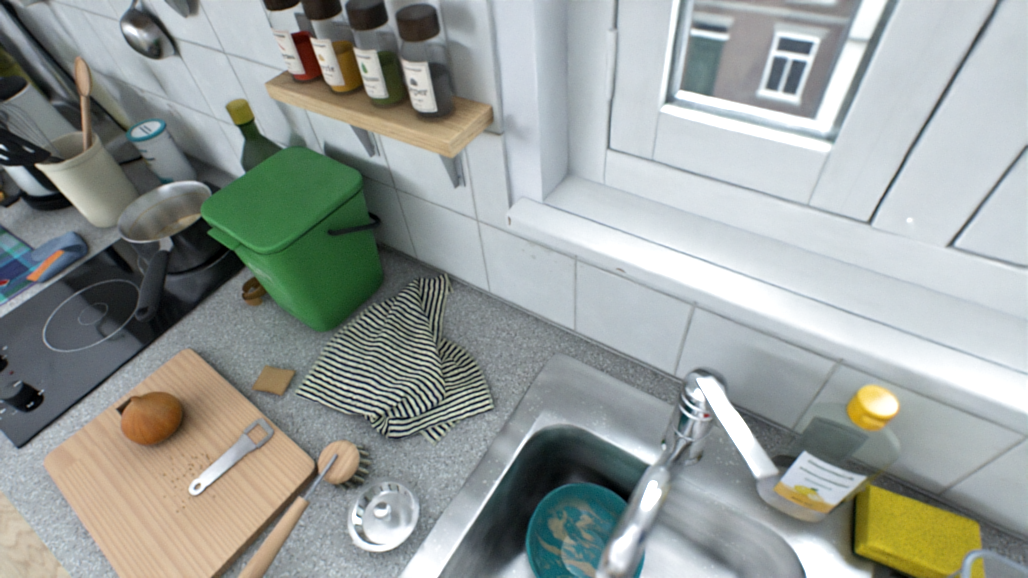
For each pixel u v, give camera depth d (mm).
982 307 479
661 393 693
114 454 687
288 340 806
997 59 361
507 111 562
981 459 511
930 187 437
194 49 836
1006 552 542
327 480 618
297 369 769
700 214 586
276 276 695
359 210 735
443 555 582
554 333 771
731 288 519
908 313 482
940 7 359
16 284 944
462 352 762
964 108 388
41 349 831
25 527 1574
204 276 908
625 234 581
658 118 539
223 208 698
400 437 679
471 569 647
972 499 553
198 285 894
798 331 488
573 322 753
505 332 780
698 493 606
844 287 507
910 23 374
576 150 625
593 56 529
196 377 757
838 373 538
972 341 457
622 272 572
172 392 743
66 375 792
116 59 1041
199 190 968
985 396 426
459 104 561
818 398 579
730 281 525
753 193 533
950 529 520
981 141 396
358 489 644
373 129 572
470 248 773
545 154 589
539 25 481
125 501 644
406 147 694
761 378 609
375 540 597
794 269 527
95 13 952
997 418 434
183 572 584
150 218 967
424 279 840
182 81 940
